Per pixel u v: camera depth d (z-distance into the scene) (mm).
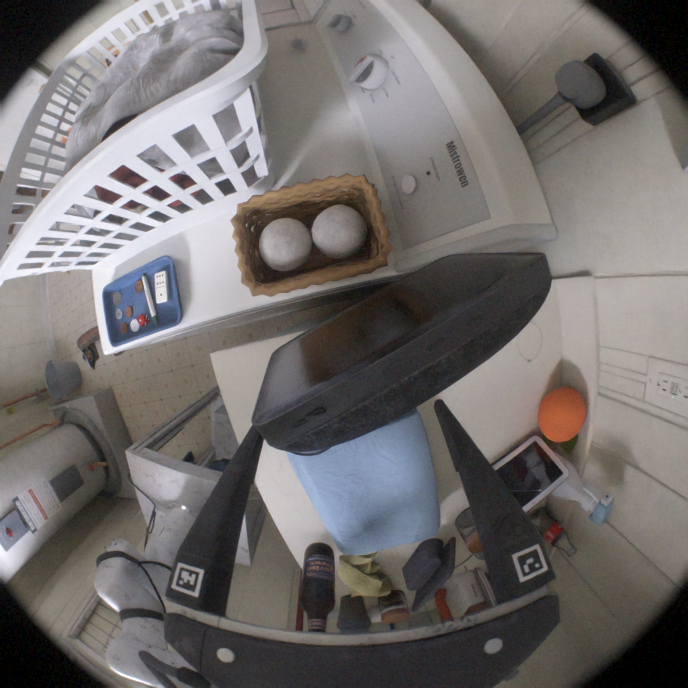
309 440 125
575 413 308
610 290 254
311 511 404
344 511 359
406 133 257
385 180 320
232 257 347
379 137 297
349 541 355
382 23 175
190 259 344
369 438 351
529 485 329
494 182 195
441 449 398
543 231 196
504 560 57
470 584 411
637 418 211
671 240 112
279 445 123
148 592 230
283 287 279
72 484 724
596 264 270
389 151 293
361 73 237
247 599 603
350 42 241
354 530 358
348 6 186
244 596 617
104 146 84
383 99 259
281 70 300
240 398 373
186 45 135
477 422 396
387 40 192
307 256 314
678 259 109
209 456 1090
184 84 145
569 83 114
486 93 175
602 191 204
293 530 409
